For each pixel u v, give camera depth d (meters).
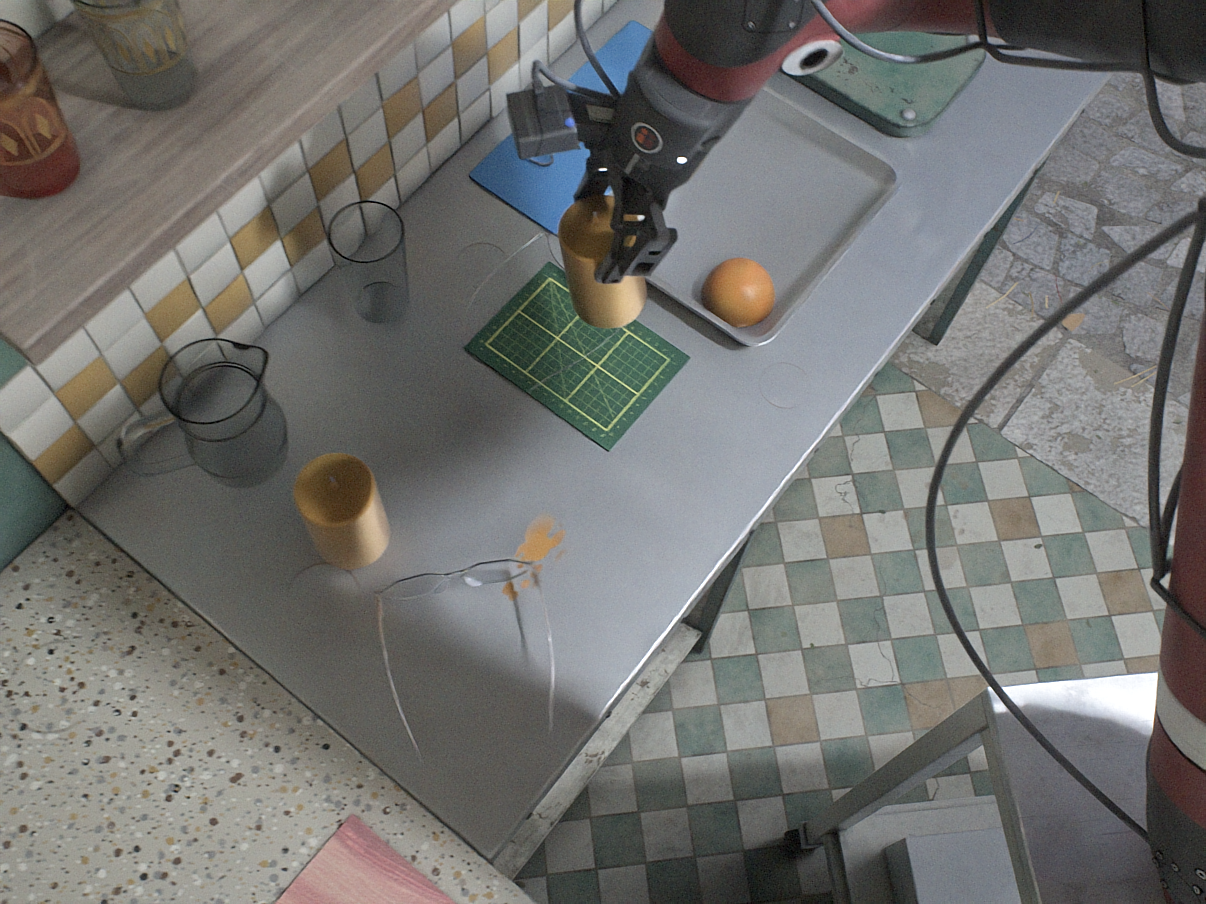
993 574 2.008
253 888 0.955
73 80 0.739
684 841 1.808
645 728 1.880
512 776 0.998
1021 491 2.076
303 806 0.983
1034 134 1.311
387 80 1.089
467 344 1.172
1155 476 0.546
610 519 1.100
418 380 1.156
